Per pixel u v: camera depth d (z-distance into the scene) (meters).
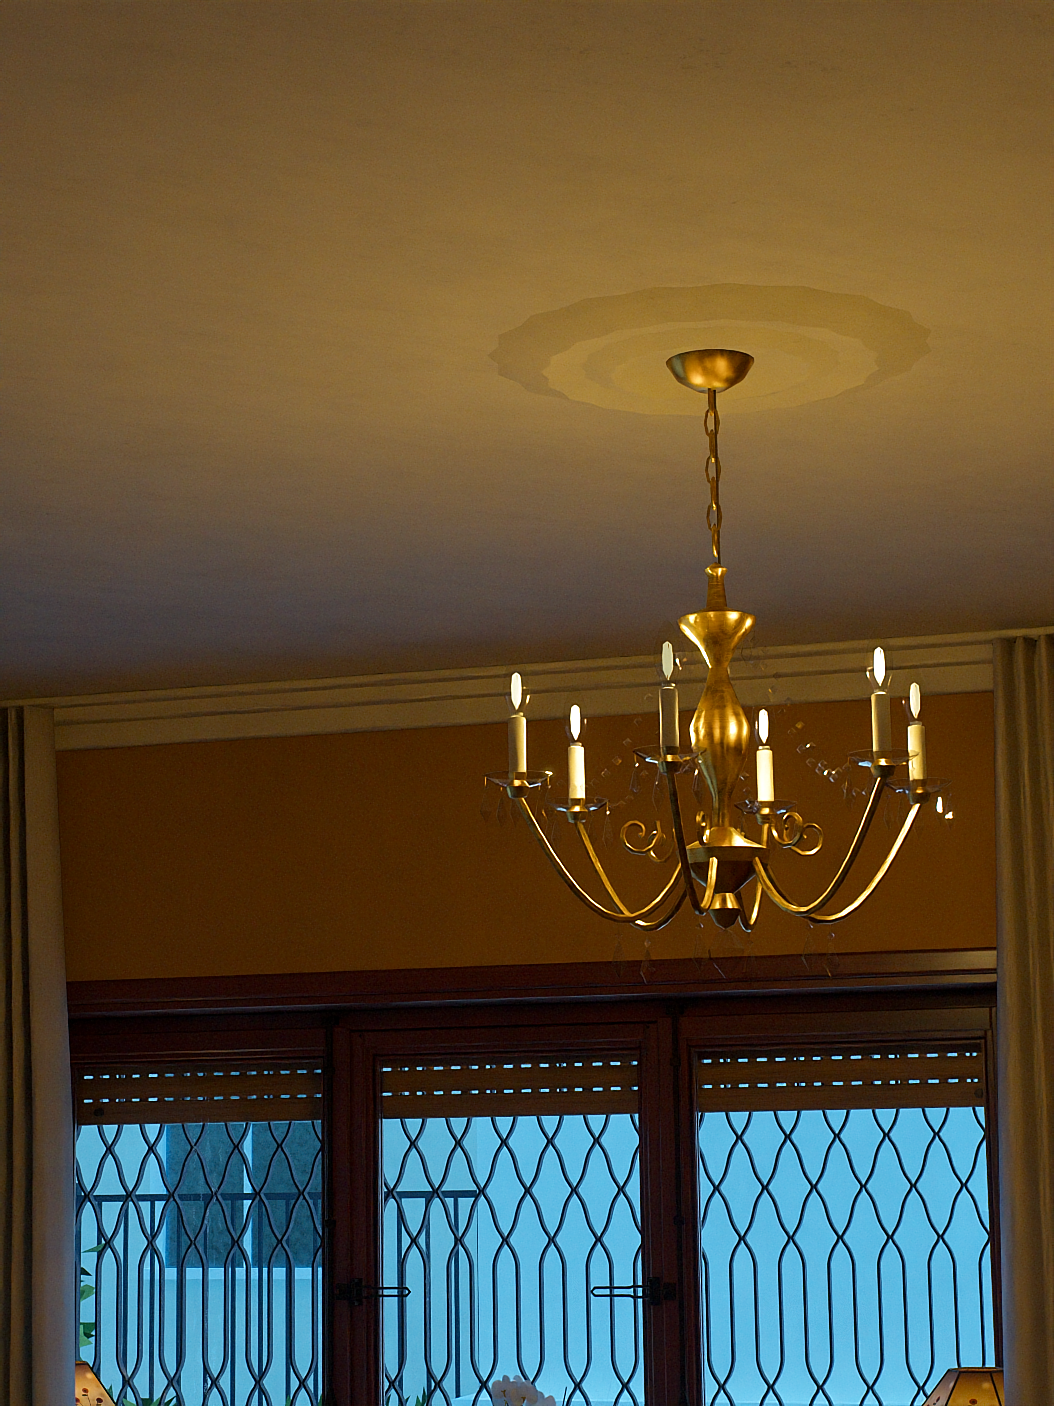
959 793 5.652
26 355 3.609
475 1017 6.147
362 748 6.060
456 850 5.957
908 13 2.575
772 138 2.884
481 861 5.936
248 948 6.066
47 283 3.318
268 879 6.078
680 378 3.629
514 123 2.831
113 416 3.906
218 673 5.935
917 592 5.198
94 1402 6.071
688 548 4.798
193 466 4.189
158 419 3.925
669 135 2.871
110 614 5.291
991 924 5.590
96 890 6.198
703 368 3.596
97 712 6.191
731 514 4.551
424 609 5.288
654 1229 5.953
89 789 6.242
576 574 4.995
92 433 3.994
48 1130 6.021
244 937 6.073
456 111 2.797
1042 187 3.041
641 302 3.399
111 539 4.664
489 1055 6.150
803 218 3.129
